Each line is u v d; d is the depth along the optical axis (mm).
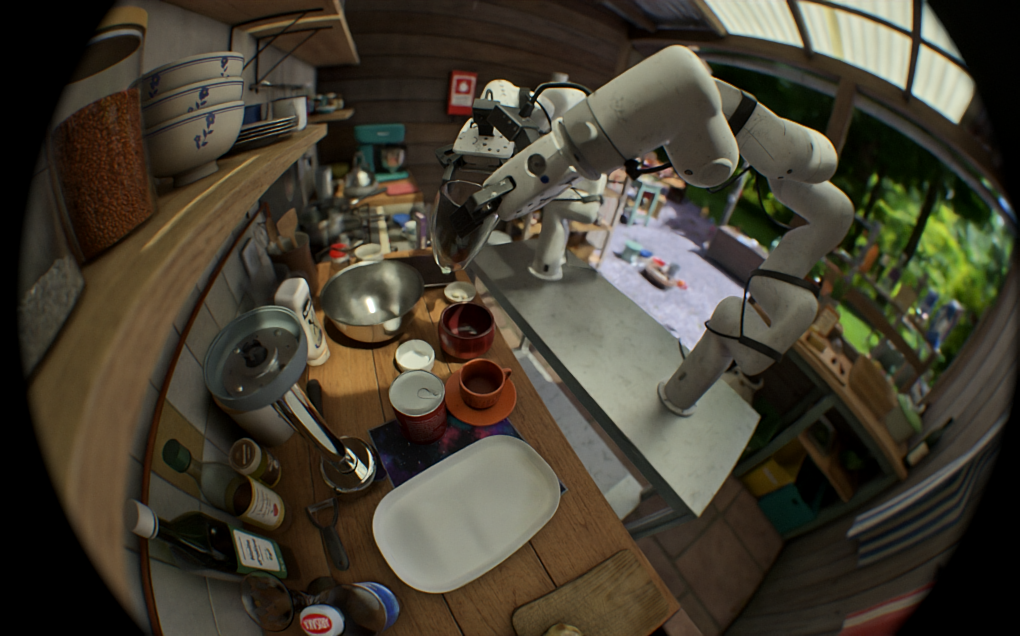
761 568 743
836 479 669
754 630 378
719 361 512
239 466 249
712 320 519
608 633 212
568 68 1754
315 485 333
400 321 546
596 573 294
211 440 248
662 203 4745
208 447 234
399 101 1463
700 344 550
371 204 1283
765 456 1071
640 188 3816
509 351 656
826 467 747
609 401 625
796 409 1160
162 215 104
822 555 468
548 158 235
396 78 1357
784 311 360
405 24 1139
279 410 206
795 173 237
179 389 207
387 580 253
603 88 200
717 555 867
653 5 1192
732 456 517
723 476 476
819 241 321
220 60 111
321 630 84
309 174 1198
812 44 579
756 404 1418
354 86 1264
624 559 311
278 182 729
